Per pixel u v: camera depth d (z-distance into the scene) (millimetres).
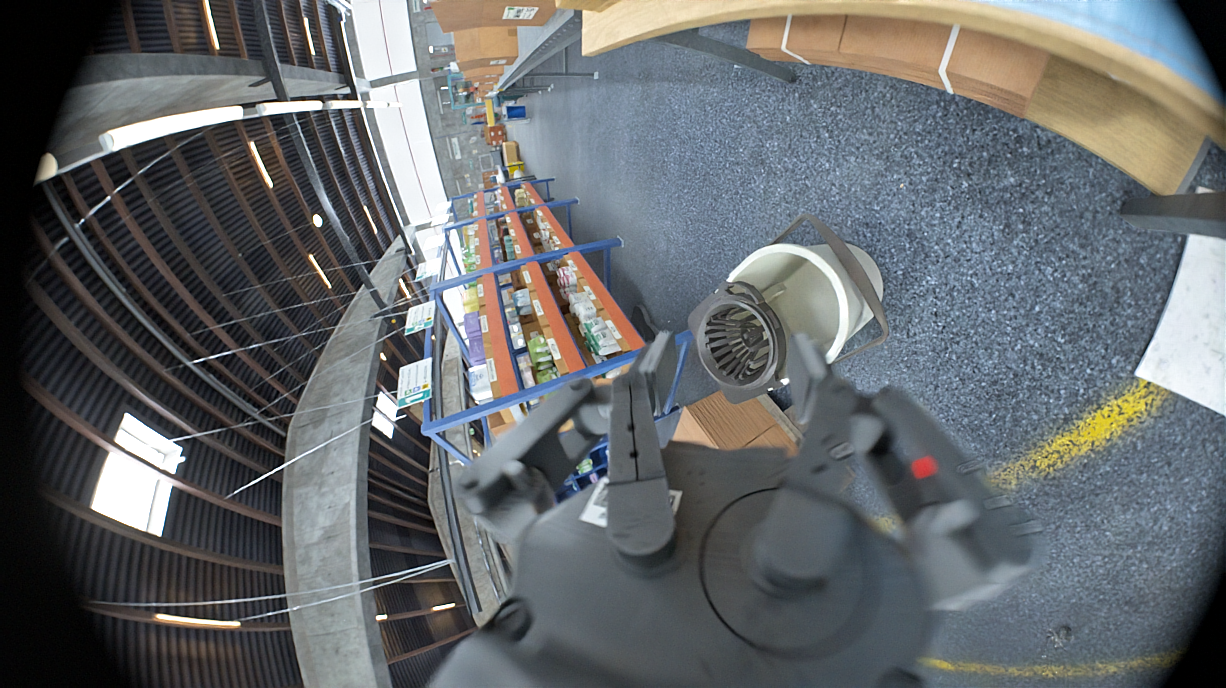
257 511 2449
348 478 4284
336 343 6978
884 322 561
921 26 220
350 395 5777
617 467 56
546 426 77
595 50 453
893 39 274
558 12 568
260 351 4040
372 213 10205
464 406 14948
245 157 3007
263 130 3338
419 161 11713
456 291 18539
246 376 3485
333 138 6565
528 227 3303
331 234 7314
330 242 7297
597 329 1737
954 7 59
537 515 57
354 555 3163
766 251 717
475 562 9358
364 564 3242
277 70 2133
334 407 5403
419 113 10034
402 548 6761
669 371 123
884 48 297
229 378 2923
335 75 4667
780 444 1144
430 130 10915
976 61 182
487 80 2236
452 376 16454
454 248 16422
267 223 4232
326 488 3946
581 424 97
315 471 4106
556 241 2453
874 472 64
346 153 7665
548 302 1823
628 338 1644
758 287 1053
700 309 1007
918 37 236
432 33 7521
